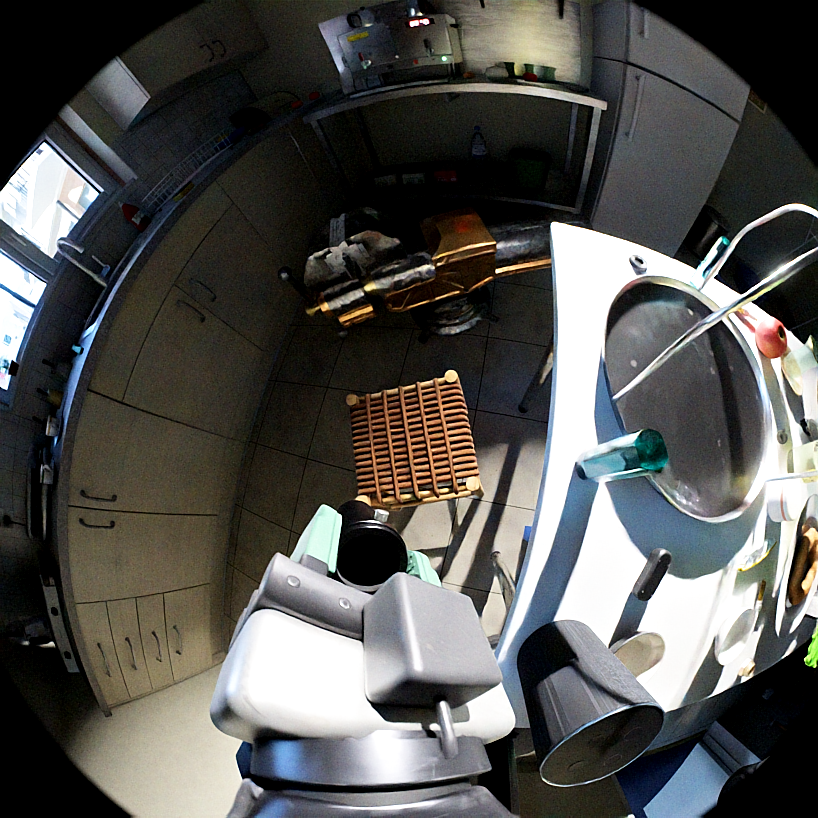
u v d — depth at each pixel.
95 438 0.430
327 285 0.844
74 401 0.331
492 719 0.052
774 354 0.160
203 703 0.548
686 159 0.338
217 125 0.597
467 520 0.942
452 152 1.188
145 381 0.595
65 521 0.288
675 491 0.205
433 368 1.104
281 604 0.058
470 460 0.605
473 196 1.099
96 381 0.413
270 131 0.587
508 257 0.809
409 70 0.595
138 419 0.588
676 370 0.231
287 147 0.749
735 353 0.208
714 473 0.193
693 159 0.312
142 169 0.406
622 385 0.244
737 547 0.161
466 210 0.730
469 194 1.094
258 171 0.697
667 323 0.244
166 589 0.671
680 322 0.240
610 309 0.255
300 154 0.843
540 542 0.232
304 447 1.139
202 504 0.898
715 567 0.167
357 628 0.067
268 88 0.600
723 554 0.167
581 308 0.277
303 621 0.061
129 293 0.449
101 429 0.451
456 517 0.953
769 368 0.184
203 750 0.295
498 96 0.697
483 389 1.043
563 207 0.985
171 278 0.581
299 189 0.965
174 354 0.688
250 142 0.545
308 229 1.151
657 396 0.231
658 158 0.431
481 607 0.853
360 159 1.287
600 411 0.247
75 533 0.330
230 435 1.027
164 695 0.443
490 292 1.142
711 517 0.182
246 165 0.627
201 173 0.588
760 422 0.178
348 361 1.195
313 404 1.180
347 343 1.221
